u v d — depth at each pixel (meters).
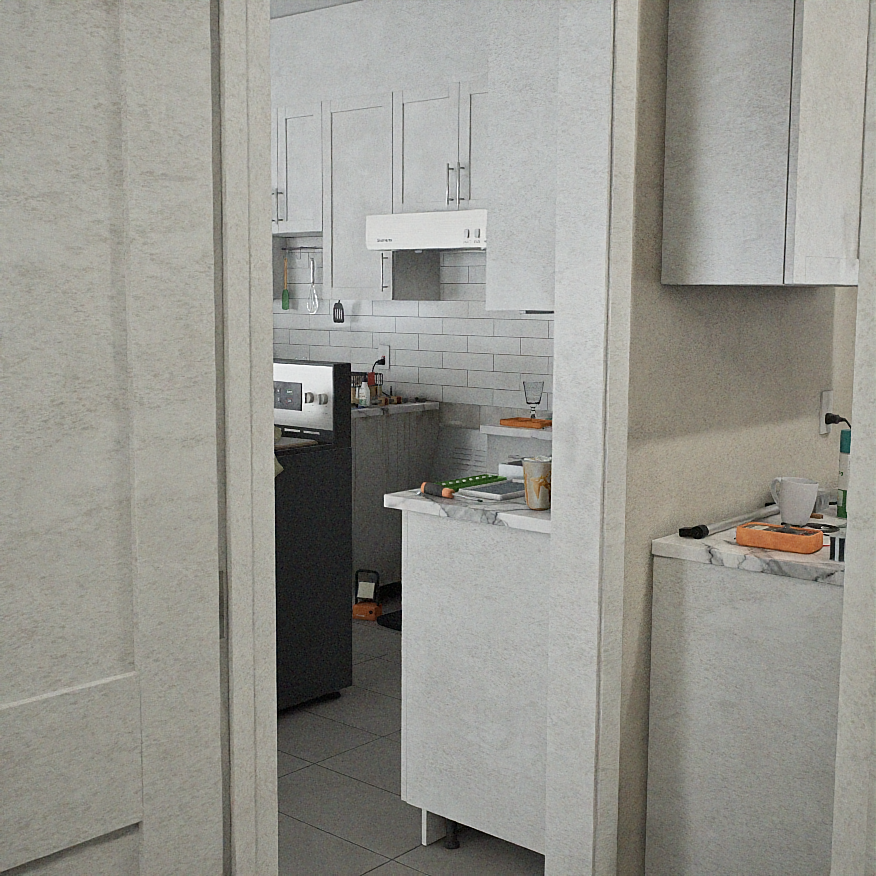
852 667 0.972
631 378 2.560
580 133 2.460
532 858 3.113
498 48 2.801
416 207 5.320
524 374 5.418
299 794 3.500
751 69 2.442
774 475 3.117
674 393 2.700
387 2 5.357
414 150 5.311
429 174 5.266
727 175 2.496
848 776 0.982
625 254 2.474
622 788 2.670
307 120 5.733
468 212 4.914
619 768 2.653
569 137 2.478
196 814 1.489
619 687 2.594
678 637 2.666
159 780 1.444
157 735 1.436
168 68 1.370
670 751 2.704
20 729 1.305
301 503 4.100
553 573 2.599
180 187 1.395
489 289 2.879
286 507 4.050
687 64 2.534
